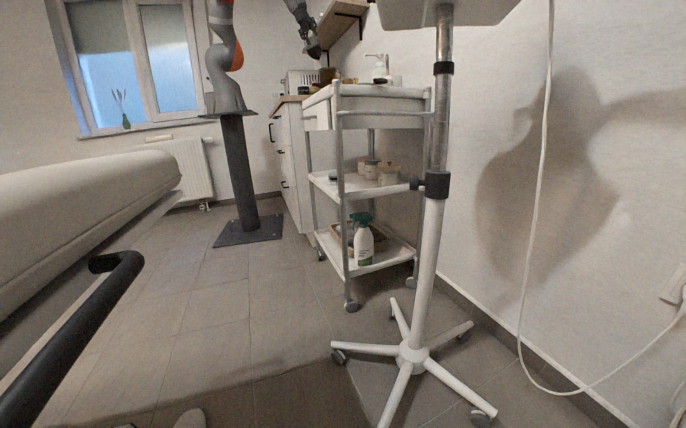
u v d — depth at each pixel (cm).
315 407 55.1
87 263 13.4
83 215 12.4
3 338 7.0
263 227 169.2
